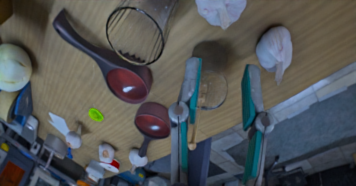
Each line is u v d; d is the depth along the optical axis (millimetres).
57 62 419
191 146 304
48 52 402
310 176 2308
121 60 341
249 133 149
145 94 389
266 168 2424
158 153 611
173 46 320
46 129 761
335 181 1977
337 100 1354
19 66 375
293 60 276
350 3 190
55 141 773
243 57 301
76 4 298
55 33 356
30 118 678
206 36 292
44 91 532
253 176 116
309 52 256
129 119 511
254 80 150
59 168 2519
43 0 302
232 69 323
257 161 120
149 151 617
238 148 2215
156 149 595
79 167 2723
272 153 2139
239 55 300
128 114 495
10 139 1729
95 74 417
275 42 227
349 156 1842
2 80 358
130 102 400
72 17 320
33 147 1888
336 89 1286
